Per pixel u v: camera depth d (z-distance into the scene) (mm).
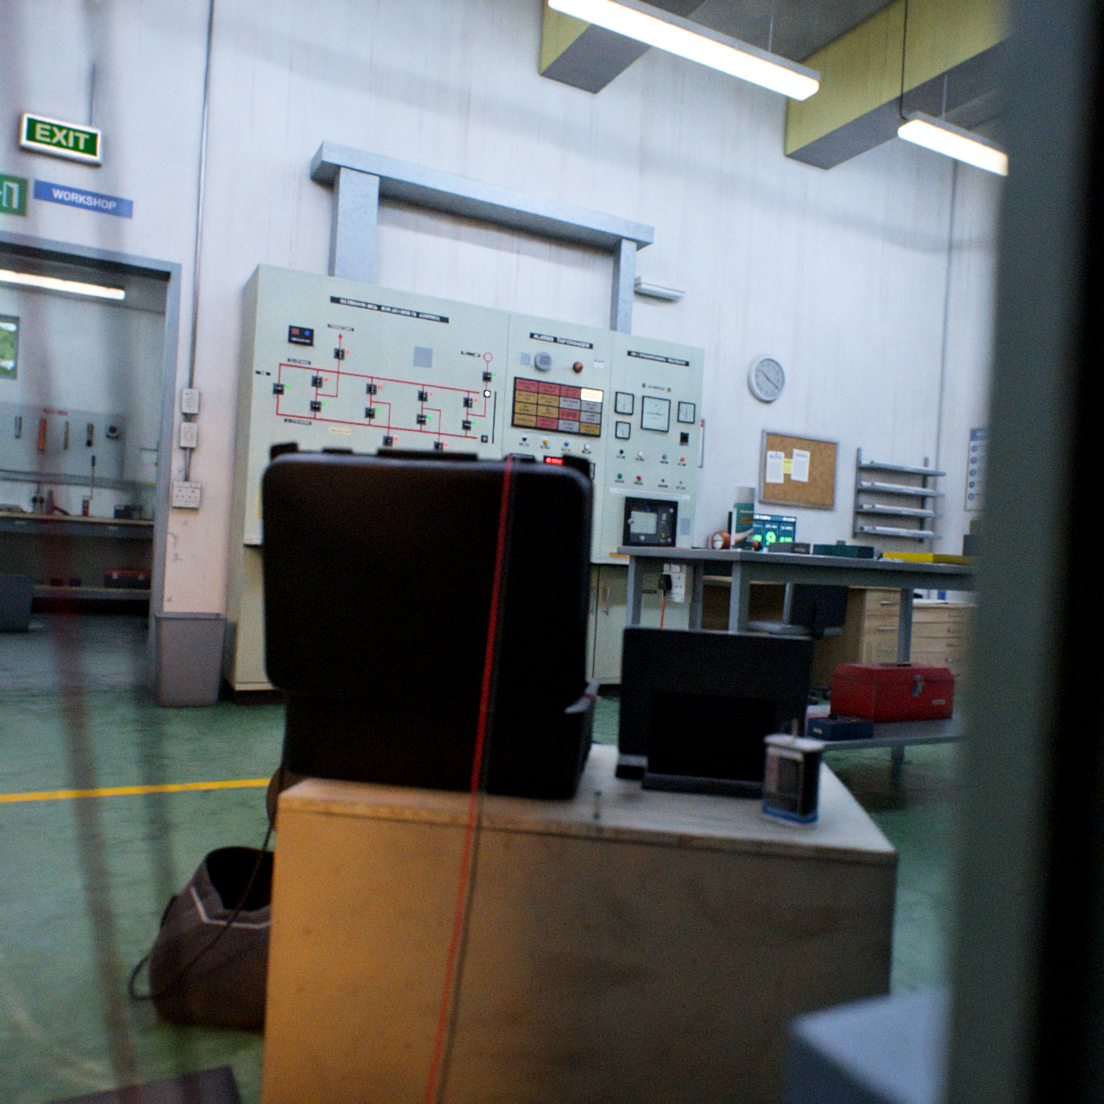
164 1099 1279
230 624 4523
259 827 2521
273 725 3906
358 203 4666
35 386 273
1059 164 264
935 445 7055
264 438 4306
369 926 1208
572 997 1176
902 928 2067
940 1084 284
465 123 5194
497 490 1161
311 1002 1217
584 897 1175
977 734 278
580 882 1175
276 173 4725
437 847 1197
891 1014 450
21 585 6690
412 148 5055
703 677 1361
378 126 4963
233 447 4670
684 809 1269
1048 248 265
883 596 5885
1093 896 264
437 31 5100
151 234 4462
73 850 2258
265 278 4285
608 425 5174
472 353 4776
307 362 4385
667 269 5860
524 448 4935
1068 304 259
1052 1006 265
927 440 7012
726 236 6068
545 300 5464
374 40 4938
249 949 1504
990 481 279
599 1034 1172
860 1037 426
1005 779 269
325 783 1296
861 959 1135
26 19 4192
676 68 5843
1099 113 261
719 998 1155
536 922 1182
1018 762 266
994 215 282
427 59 5079
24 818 2481
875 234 6692
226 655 4593
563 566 1167
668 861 1162
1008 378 275
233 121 4620
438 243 5143
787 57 6116
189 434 4533
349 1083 1211
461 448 4767
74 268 7701
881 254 6726
